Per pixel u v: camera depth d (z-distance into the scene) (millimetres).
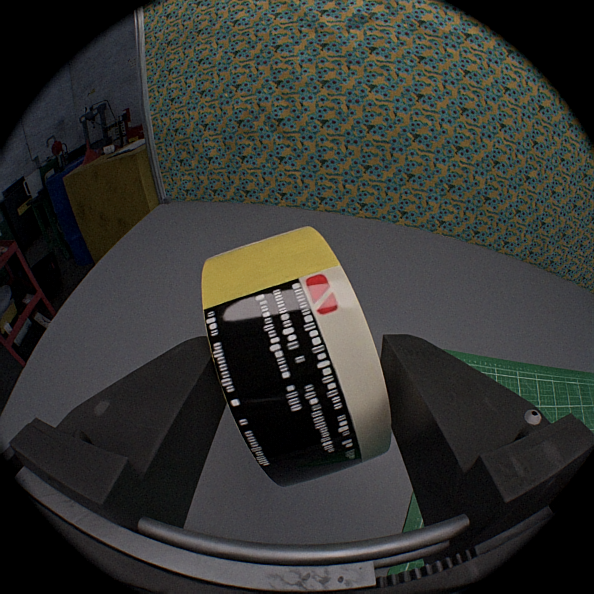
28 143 2005
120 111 2831
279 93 429
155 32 301
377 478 244
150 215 650
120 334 379
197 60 379
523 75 207
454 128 376
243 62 381
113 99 2632
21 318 818
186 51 357
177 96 457
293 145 513
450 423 52
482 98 298
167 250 528
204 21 291
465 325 383
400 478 240
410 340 97
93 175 1145
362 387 82
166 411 58
